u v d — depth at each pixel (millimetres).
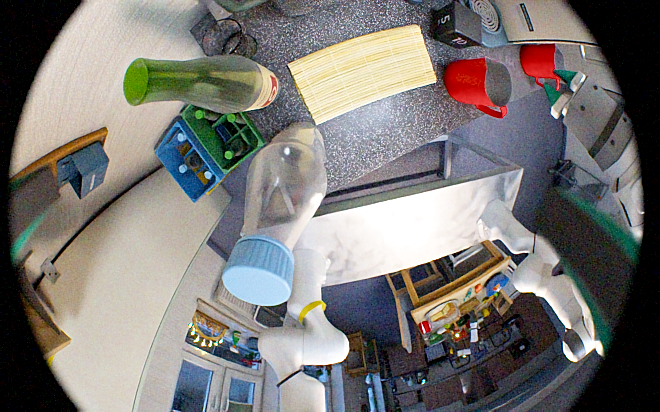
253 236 82
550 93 79
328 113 283
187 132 531
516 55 180
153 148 549
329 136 316
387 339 3542
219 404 832
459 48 204
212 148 595
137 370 263
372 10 187
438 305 1085
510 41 148
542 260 313
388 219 610
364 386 2593
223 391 952
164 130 512
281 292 76
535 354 1441
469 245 728
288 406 250
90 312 216
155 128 435
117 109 195
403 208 588
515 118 1002
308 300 505
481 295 1162
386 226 627
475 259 1293
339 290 2117
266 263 71
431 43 213
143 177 692
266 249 77
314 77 252
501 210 541
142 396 331
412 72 242
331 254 689
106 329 246
